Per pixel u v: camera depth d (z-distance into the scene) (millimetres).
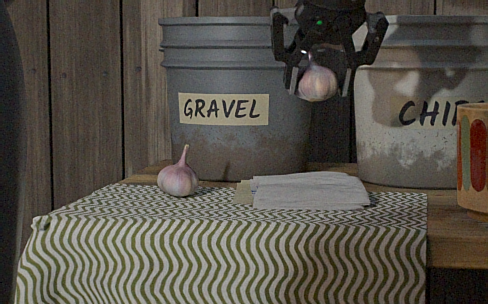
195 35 1446
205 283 1127
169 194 1316
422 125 1384
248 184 1378
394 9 1726
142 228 1135
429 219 1167
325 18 1132
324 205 1232
